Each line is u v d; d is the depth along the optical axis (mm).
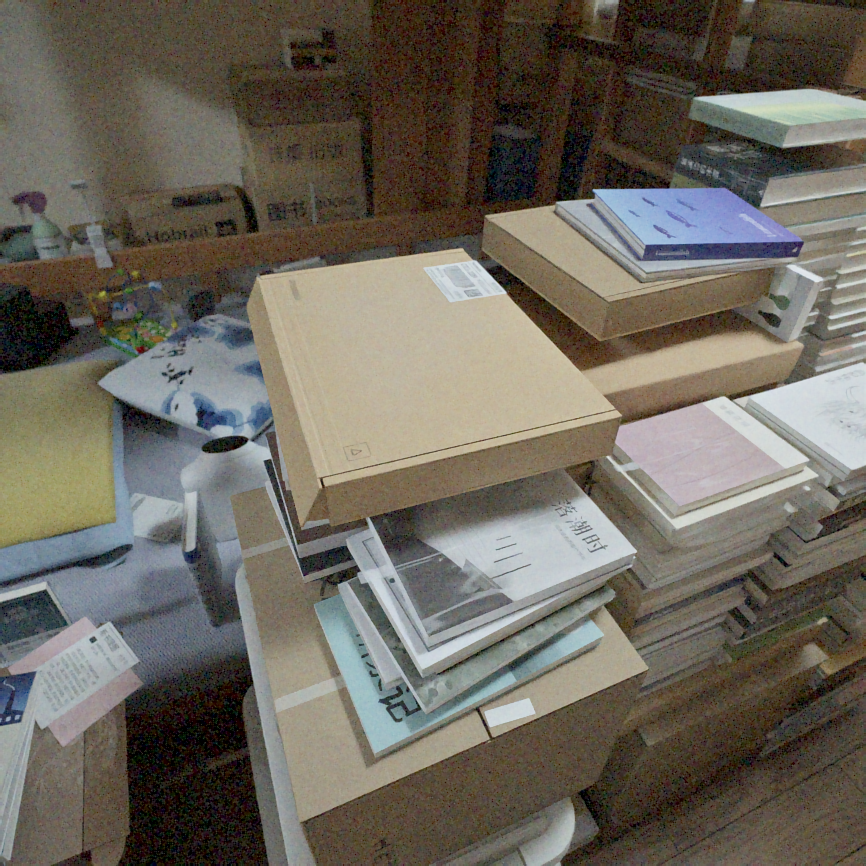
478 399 576
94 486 1212
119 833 661
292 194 2016
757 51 1546
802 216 946
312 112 1916
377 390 585
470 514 588
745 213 801
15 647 1008
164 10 1823
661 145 1907
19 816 670
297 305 714
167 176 2086
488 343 654
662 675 870
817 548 764
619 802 1030
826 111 892
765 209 905
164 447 1456
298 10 1957
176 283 2037
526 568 540
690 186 998
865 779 1239
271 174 1959
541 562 545
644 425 714
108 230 1953
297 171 1985
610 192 855
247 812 1164
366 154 2311
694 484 638
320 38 1900
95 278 1858
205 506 1165
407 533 569
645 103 1931
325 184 2040
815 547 763
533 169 2344
